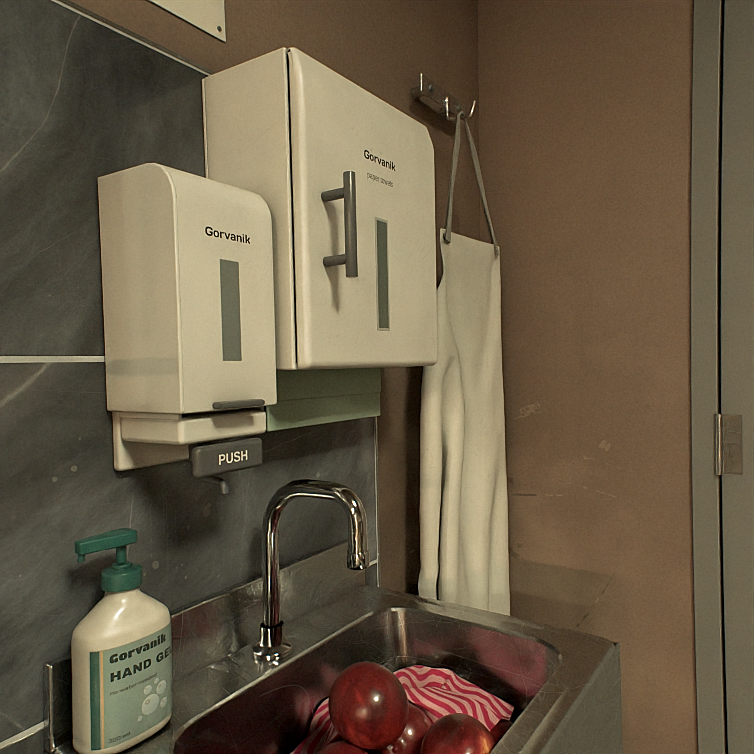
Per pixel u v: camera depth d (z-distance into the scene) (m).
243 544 0.732
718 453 1.051
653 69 1.095
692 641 1.095
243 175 0.653
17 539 0.526
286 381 0.702
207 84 0.676
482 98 1.268
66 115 0.561
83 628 0.530
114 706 0.526
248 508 0.738
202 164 0.684
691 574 1.091
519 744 0.530
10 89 0.524
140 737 0.543
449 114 1.136
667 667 1.119
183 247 0.532
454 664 0.780
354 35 0.928
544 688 0.618
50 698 0.539
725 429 1.054
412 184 0.776
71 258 0.564
